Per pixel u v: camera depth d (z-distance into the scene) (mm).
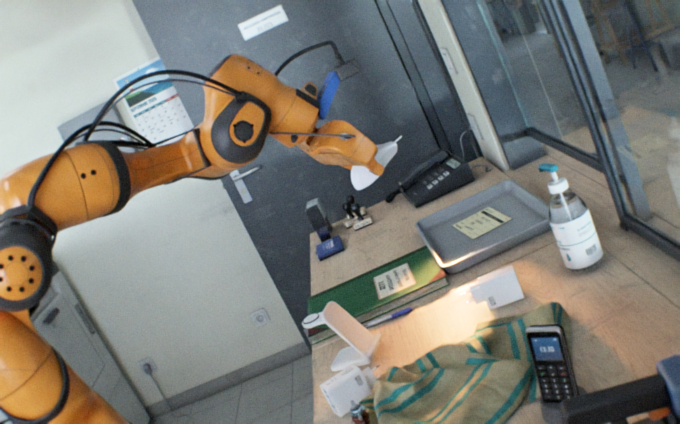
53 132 3288
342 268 1803
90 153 938
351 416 1070
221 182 3398
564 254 1218
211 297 3551
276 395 3377
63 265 3468
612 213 1383
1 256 815
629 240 1244
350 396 1130
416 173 2114
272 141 3165
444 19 1839
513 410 934
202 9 2994
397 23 3084
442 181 1979
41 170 902
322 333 1445
